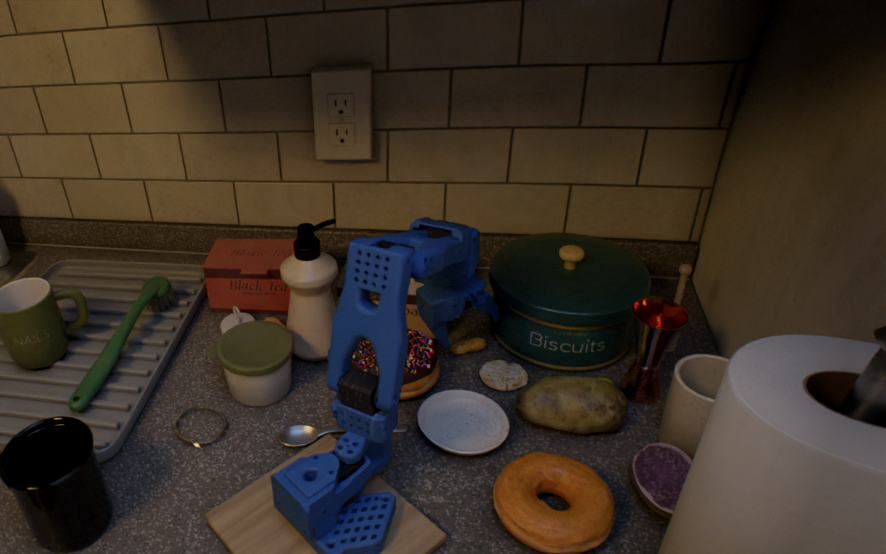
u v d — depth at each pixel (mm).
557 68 764
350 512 596
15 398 832
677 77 726
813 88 586
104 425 759
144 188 1048
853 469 333
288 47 851
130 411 782
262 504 638
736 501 387
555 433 671
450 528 600
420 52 804
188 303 944
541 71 772
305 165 935
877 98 517
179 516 653
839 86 555
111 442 744
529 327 734
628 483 608
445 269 681
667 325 662
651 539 558
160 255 1089
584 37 737
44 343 842
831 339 400
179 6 867
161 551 623
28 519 619
